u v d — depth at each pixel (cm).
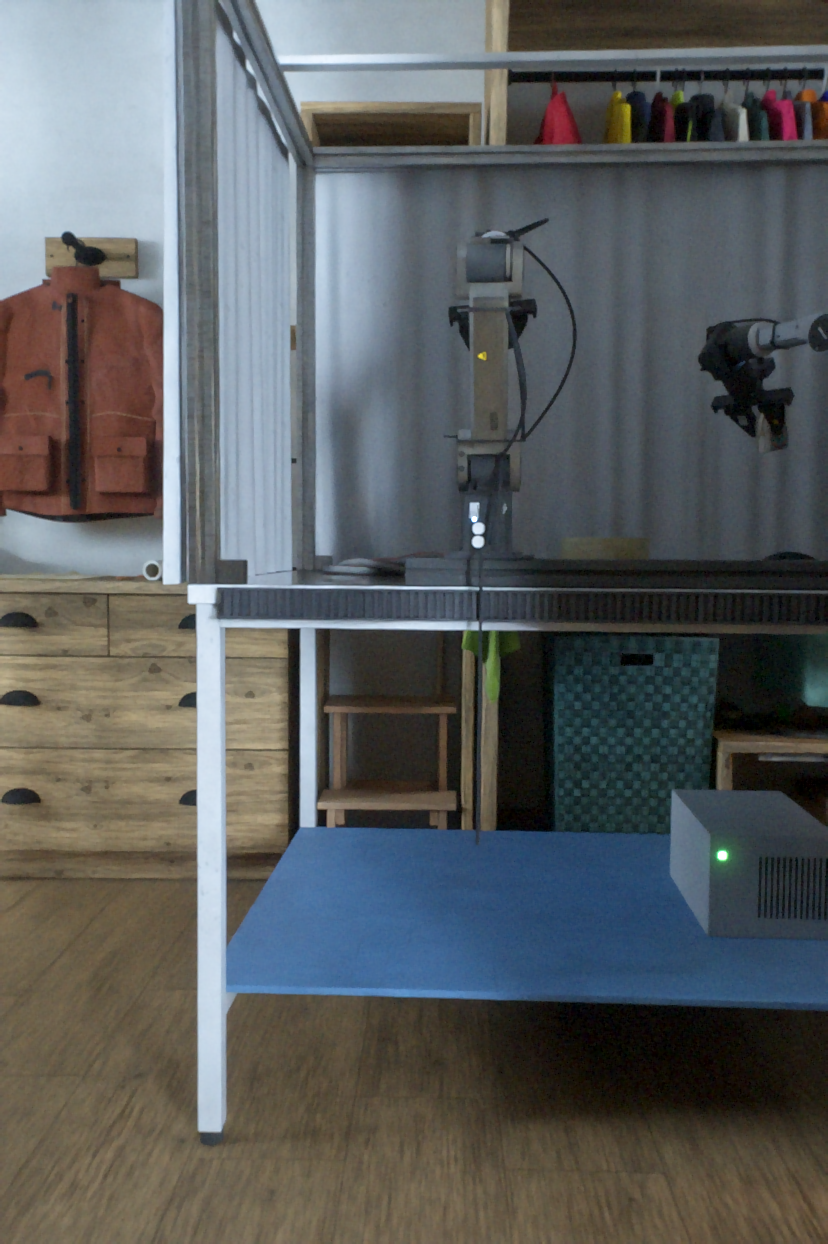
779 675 312.7
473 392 153.4
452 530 256.5
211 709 158.8
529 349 254.4
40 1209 148.1
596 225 252.0
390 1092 179.4
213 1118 163.2
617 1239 142.4
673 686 279.6
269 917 195.1
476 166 248.2
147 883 288.6
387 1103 175.8
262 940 183.8
